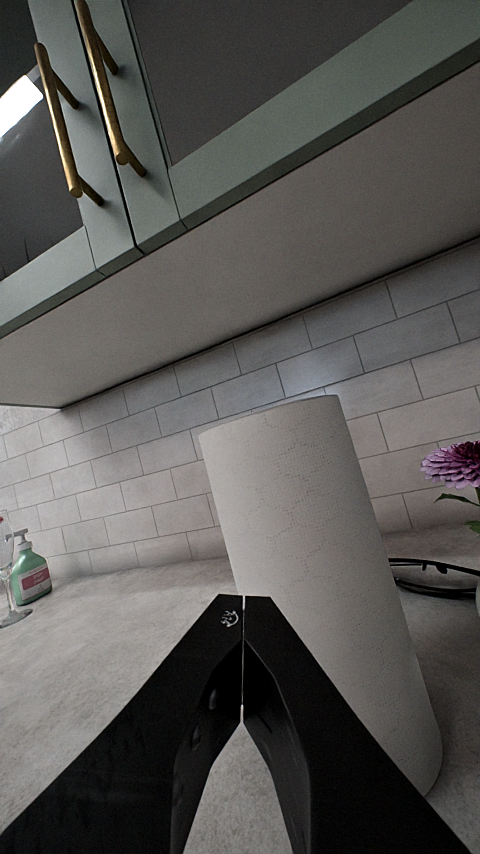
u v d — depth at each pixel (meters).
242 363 0.635
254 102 0.503
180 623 0.422
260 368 0.622
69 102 0.340
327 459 0.183
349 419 0.565
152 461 0.718
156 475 0.714
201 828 0.181
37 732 0.293
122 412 0.745
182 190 0.303
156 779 0.053
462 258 0.501
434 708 0.215
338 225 0.376
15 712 0.330
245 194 0.295
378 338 0.546
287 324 0.601
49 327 0.429
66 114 0.352
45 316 0.401
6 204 0.560
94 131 0.339
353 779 0.053
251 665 0.082
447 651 0.259
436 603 0.323
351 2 0.417
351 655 0.171
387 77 0.239
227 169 0.286
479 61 0.234
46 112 0.445
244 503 0.189
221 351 0.651
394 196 0.352
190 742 0.063
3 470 0.898
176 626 0.417
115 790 0.051
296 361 0.597
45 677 0.381
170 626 0.422
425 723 0.180
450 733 0.196
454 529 0.489
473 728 0.196
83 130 0.344
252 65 0.455
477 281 0.494
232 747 0.225
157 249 0.336
